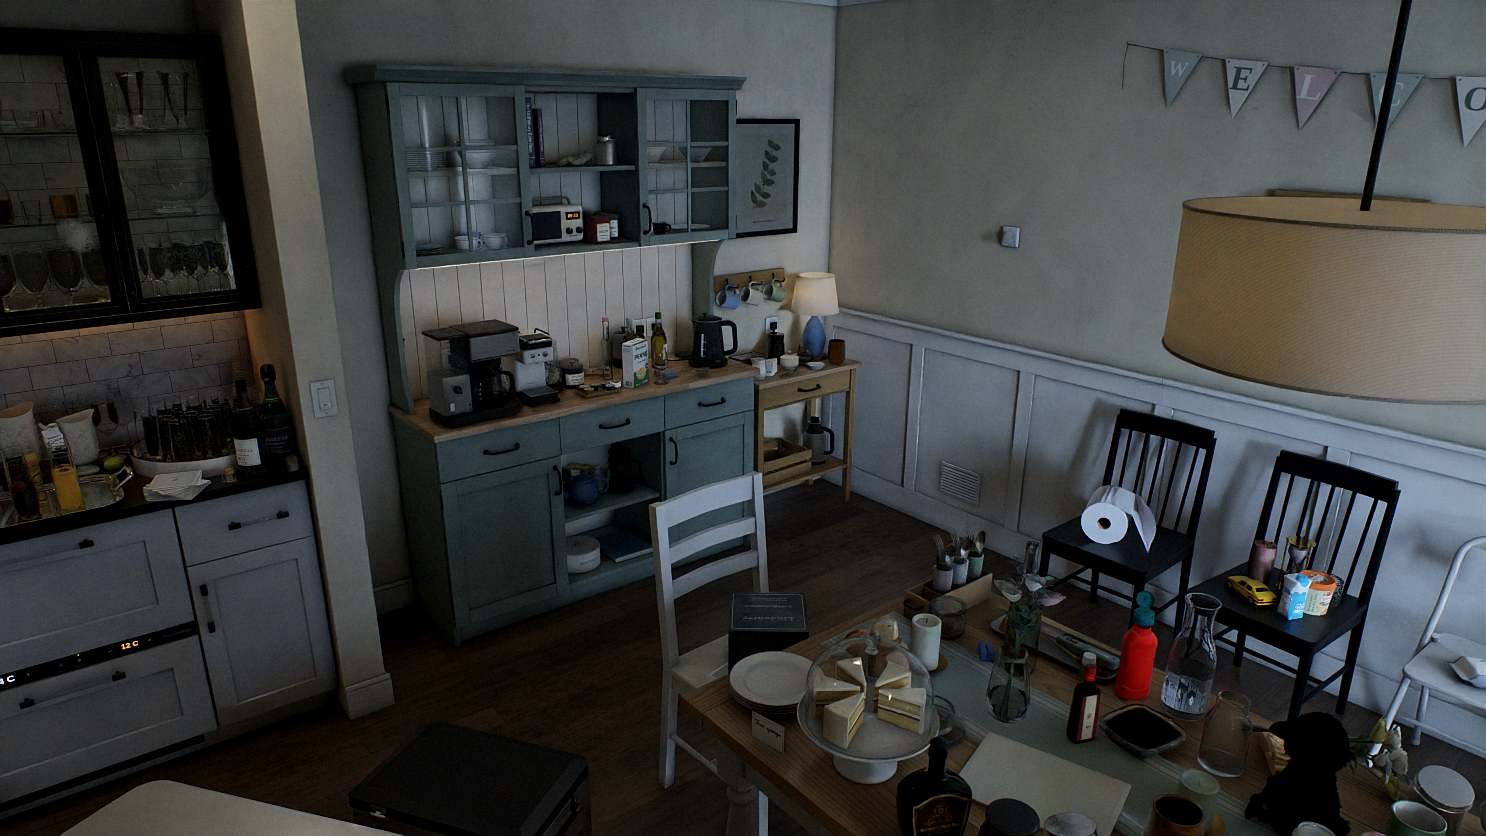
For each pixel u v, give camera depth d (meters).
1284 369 1.178
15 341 2.883
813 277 4.839
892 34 4.363
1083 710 1.891
